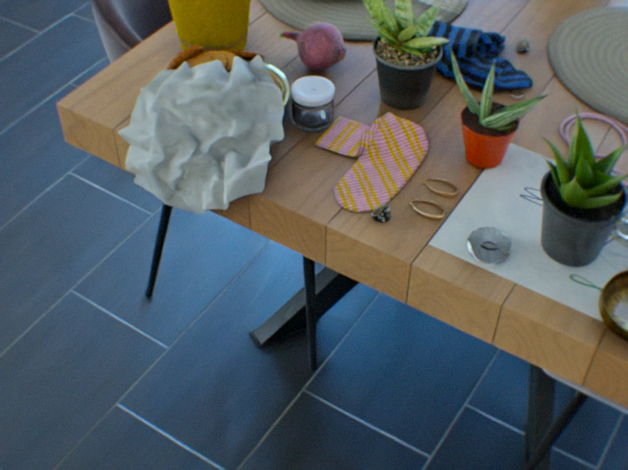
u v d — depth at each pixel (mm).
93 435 1720
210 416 1755
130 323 1932
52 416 1751
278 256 2077
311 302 1736
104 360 1857
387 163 1150
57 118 2480
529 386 1739
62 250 2097
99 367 1844
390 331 1911
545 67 1320
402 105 1231
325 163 1157
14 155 2362
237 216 1170
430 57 1193
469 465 1665
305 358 1861
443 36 1298
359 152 1155
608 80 1290
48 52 2737
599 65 1320
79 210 2198
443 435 1716
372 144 1157
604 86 1279
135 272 2043
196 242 2113
